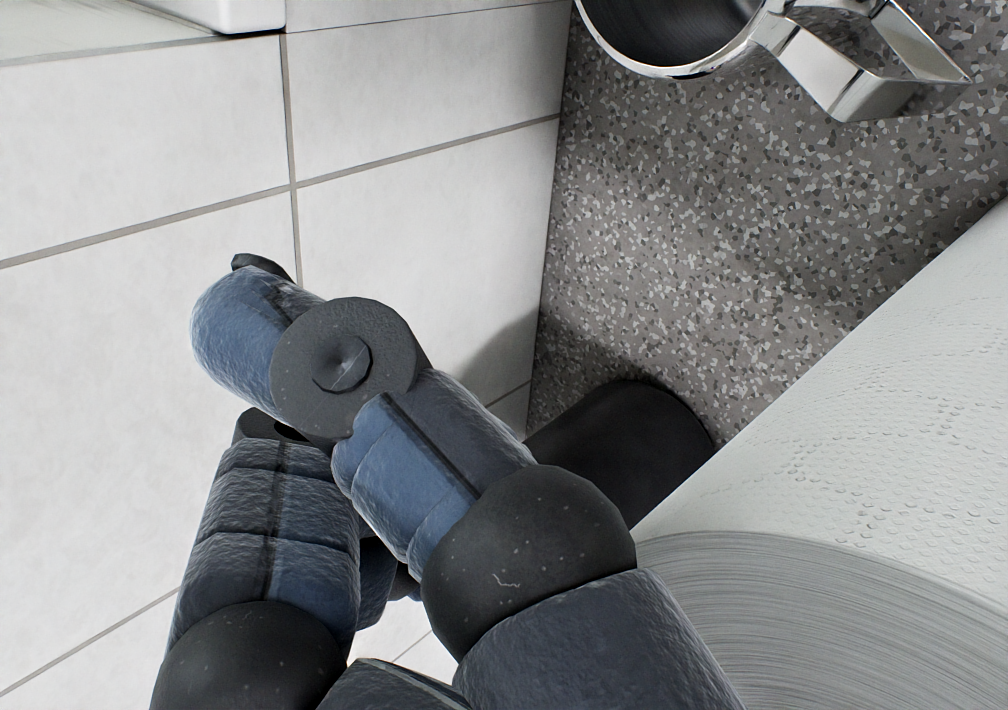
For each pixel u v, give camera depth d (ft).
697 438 1.239
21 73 0.667
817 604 0.312
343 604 0.270
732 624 0.346
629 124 1.168
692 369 1.250
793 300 1.095
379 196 1.025
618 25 0.839
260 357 0.310
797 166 1.025
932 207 0.937
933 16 0.867
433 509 0.272
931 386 0.402
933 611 0.280
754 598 0.333
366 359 0.296
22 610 0.877
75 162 0.728
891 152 0.945
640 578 0.257
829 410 0.415
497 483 0.272
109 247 0.785
